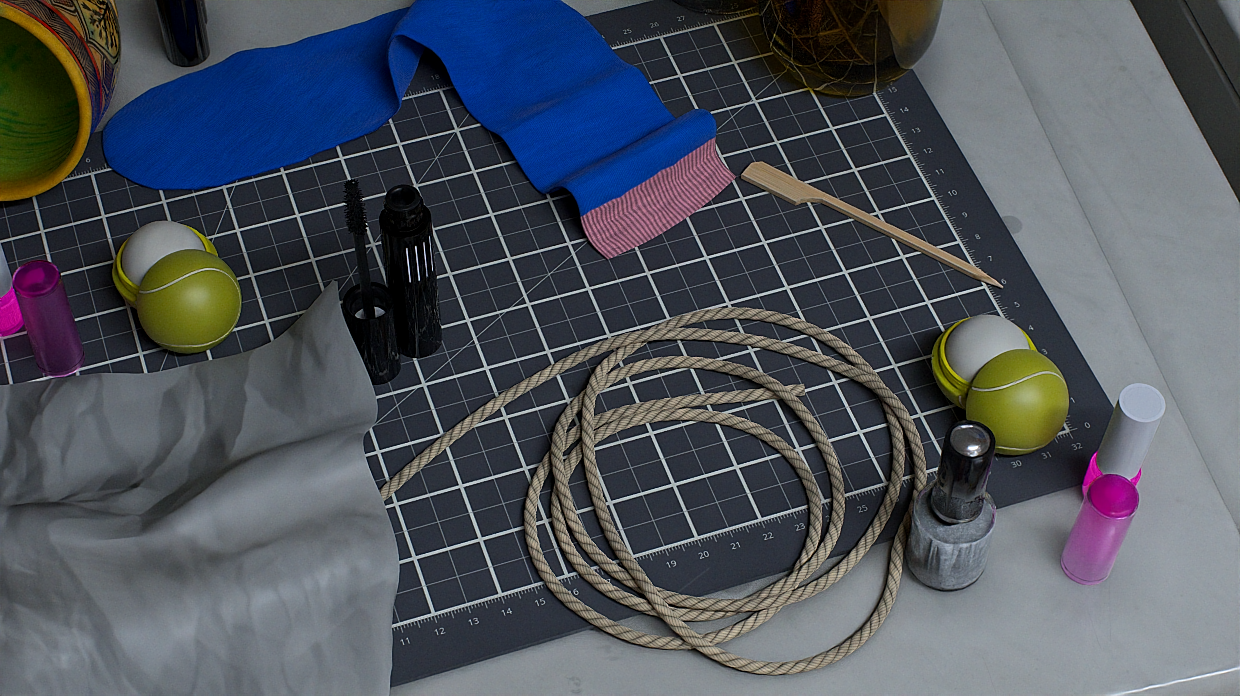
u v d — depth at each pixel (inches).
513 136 37.74
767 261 36.55
